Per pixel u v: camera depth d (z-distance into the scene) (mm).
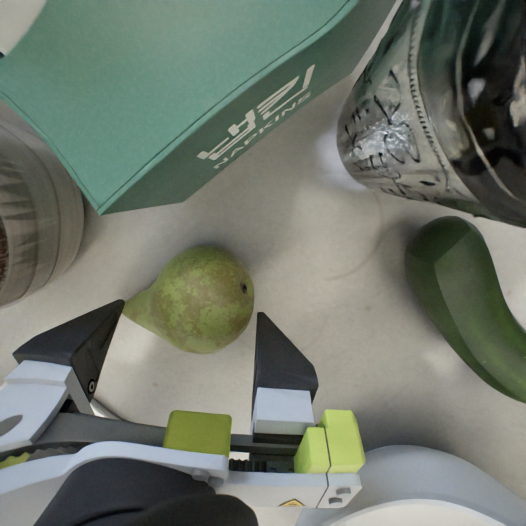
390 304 195
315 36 78
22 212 118
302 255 188
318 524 158
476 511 139
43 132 88
